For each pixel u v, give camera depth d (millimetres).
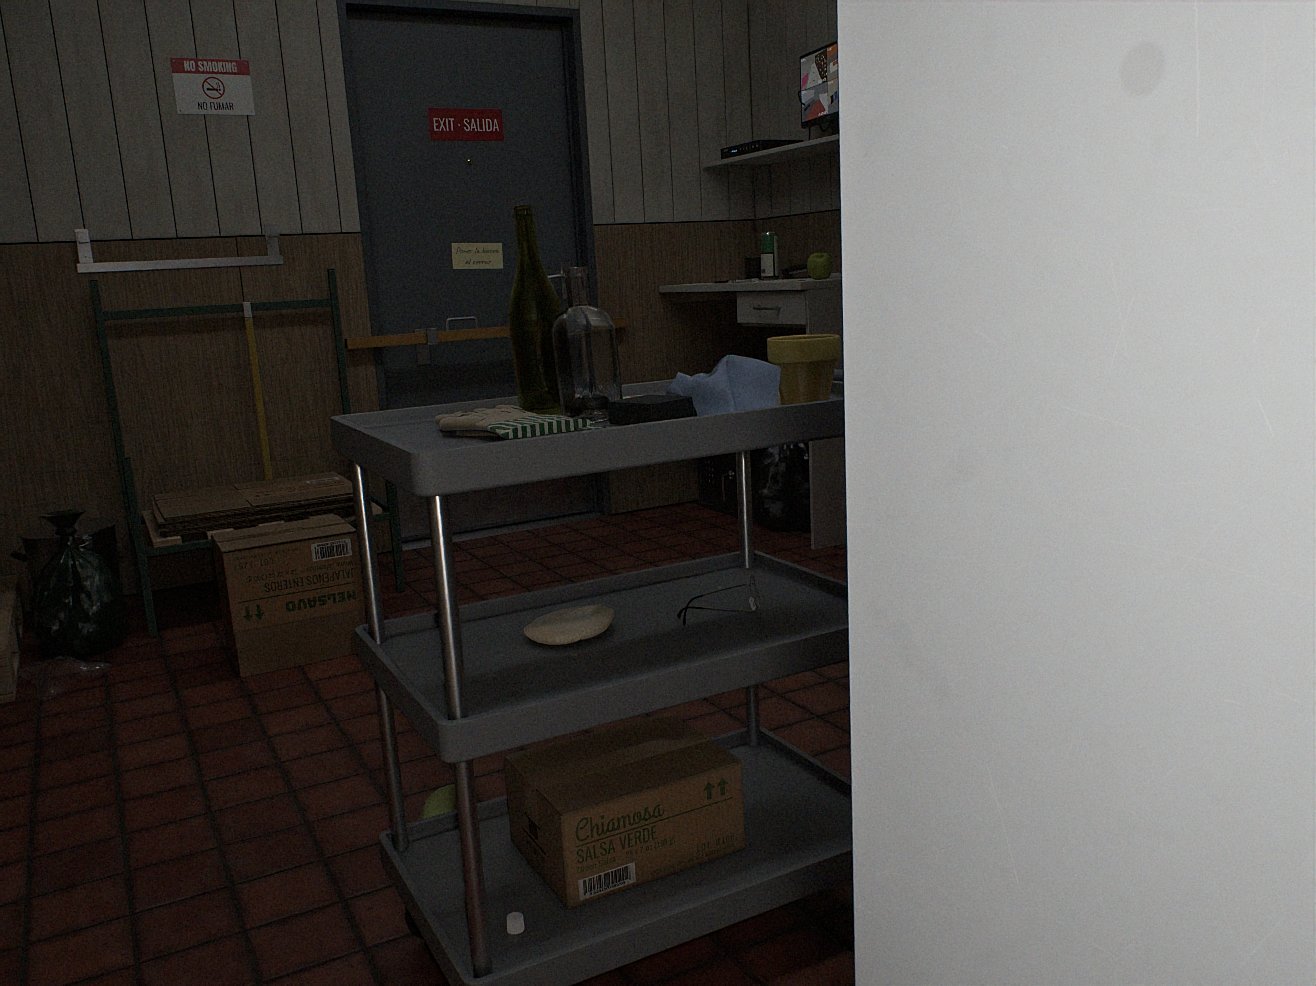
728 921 1499
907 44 227
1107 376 195
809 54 4112
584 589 1808
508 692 1405
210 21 3684
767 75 4583
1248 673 179
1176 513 186
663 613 1694
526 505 4604
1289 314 164
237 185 3802
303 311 3971
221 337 3853
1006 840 235
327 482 3812
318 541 3004
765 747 1987
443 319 4313
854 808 284
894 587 256
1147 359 187
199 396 3849
